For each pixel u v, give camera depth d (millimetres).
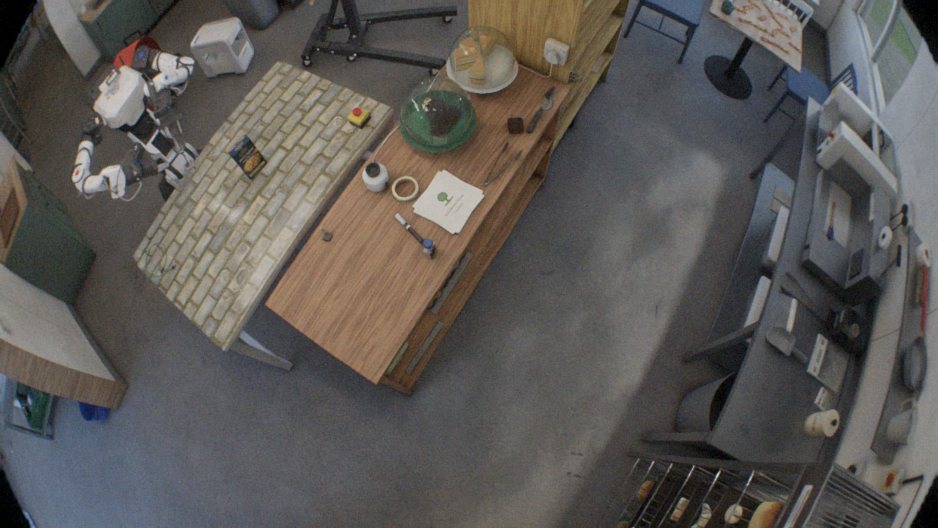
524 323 2531
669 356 2455
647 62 3062
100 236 2758
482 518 2228
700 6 2702
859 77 2287
